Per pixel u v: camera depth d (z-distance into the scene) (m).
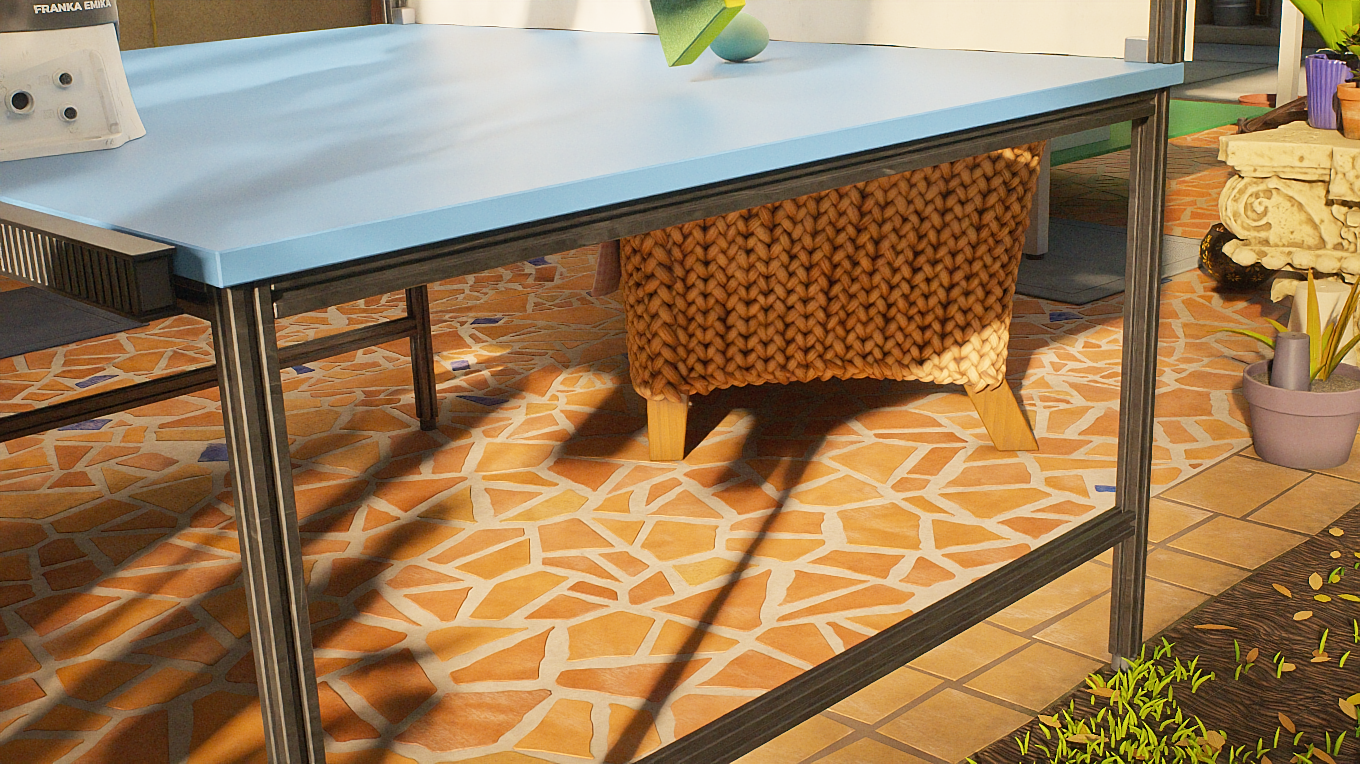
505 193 1.120
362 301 3.927
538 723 1.887
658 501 2.562
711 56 1.990
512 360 3.369
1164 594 2.155
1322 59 3.027
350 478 2.718
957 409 2.945
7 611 2.246
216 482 2.724
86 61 1.411
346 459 2.809
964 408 2.949
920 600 2.171
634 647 2.066
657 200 1.234
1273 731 1.799
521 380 3.228
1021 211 2.575
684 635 2.094
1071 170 5.295
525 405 3.072
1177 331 3.394
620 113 1.505
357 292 1.057
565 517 2.511
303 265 1.012
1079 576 2.221
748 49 1.893
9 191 1.216
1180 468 2.612
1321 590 2.146
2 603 2.269
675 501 2.555
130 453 2.884
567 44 2.229
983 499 2.512
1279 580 2.182
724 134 1.350
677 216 1.253
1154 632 2.048
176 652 2.100
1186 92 7.084
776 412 2.969
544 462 2.759
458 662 2.046
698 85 1.698
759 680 1.966
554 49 2.164
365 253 1.043
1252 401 2.597
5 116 1.381
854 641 2.058
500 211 1.116
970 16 1.945
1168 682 1.918
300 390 3.224
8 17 1.384
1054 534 2.371
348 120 1.535
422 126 1.472
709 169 1.254
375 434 2.939
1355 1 3.015
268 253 0.993
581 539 2.419
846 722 1.862
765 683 1.958
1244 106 4.932
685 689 1.954
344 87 1.815
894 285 2.613
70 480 2.756
